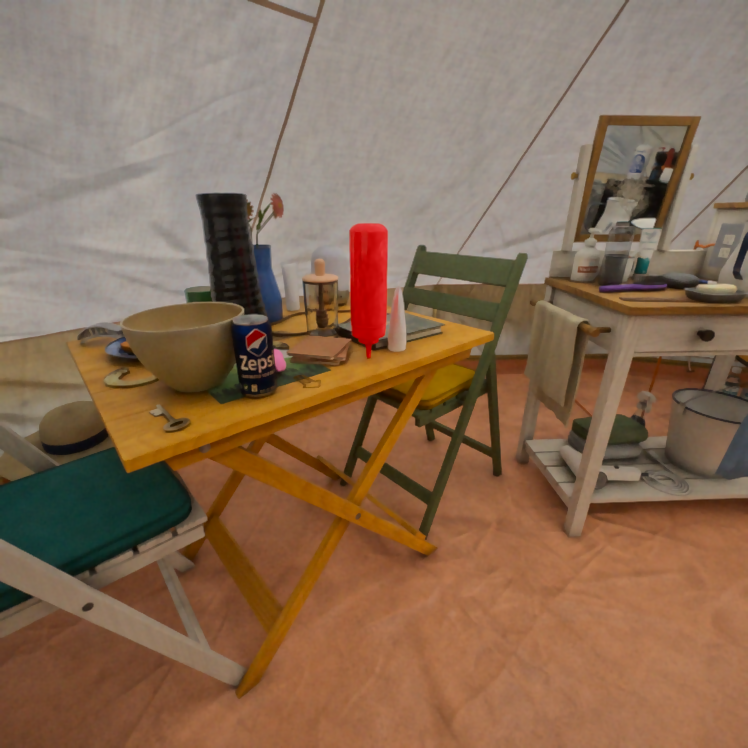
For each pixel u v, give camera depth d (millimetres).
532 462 1620
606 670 886
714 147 1385
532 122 1262
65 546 612
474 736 775
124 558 640
